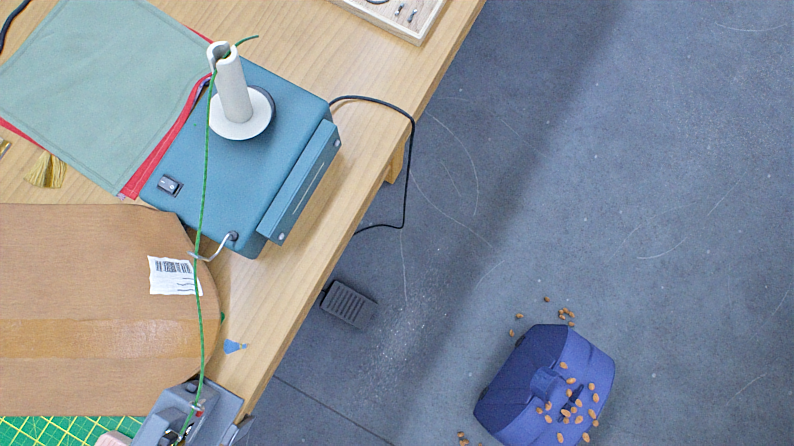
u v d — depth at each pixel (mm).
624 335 1449
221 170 572
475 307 1463
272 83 591
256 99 563
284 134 580
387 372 1430
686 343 1445
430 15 679
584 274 1480
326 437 1399
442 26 701
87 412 603
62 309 625
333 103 664
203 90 684
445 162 1542
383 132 673
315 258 643
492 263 1486
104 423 605
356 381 1426
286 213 579
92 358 614
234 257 643
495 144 1552
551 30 1621
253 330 626
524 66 1598
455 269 1483
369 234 1502
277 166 573
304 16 703
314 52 694
